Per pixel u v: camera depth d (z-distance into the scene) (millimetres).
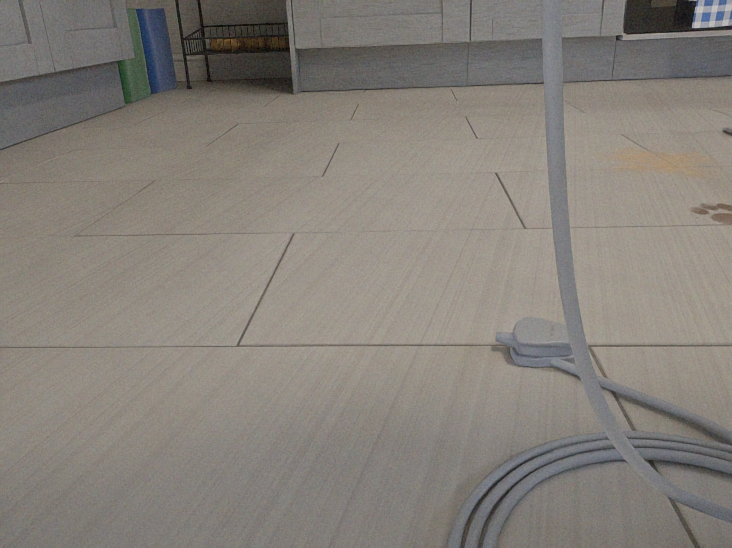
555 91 236
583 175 1043
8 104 1492
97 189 1087
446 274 683
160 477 400
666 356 511
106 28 1851
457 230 815
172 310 626
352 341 553
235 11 2715
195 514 369
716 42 2151
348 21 2141
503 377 490
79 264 755
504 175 1065
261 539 349
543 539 341
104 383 506
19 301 662
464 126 1511
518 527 350
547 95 238
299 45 2181
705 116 1494
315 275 695
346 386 487
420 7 2120
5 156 1389
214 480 395
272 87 2482
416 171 1118
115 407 474
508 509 354
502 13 2111
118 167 1244
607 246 740
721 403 450
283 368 515
